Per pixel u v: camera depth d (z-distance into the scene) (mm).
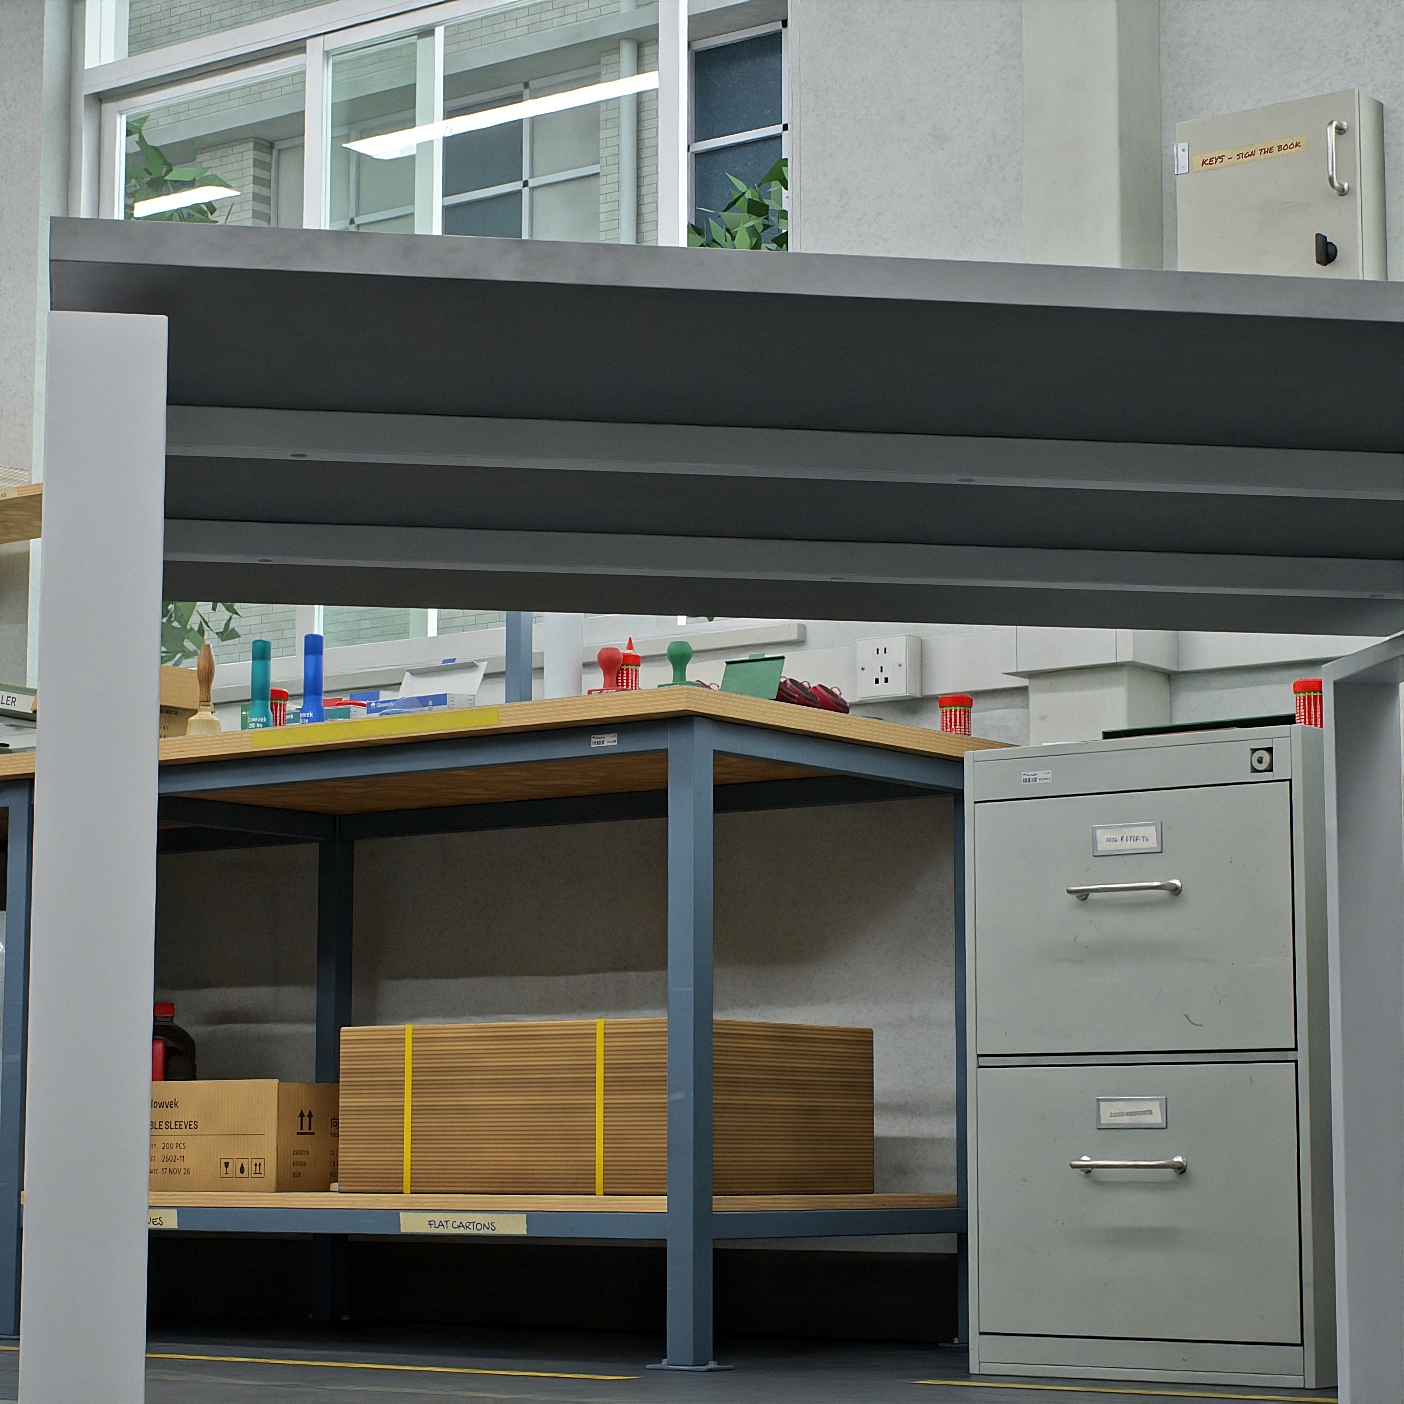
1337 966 3157
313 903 5473
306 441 2259
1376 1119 3140
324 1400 3525
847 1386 3759
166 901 5671
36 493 5460
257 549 2653
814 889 4895
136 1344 1823
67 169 6101
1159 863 3900
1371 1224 3126
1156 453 2361
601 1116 4259
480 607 3068
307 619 5649
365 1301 5309
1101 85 4606
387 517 2640
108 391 1885
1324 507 2594
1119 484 2363
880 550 2740
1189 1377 3811
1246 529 2685
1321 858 3827
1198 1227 3822
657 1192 4198
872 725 4403
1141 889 3868
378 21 5695
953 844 4762
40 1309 1816
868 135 4977
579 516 2635
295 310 1999
